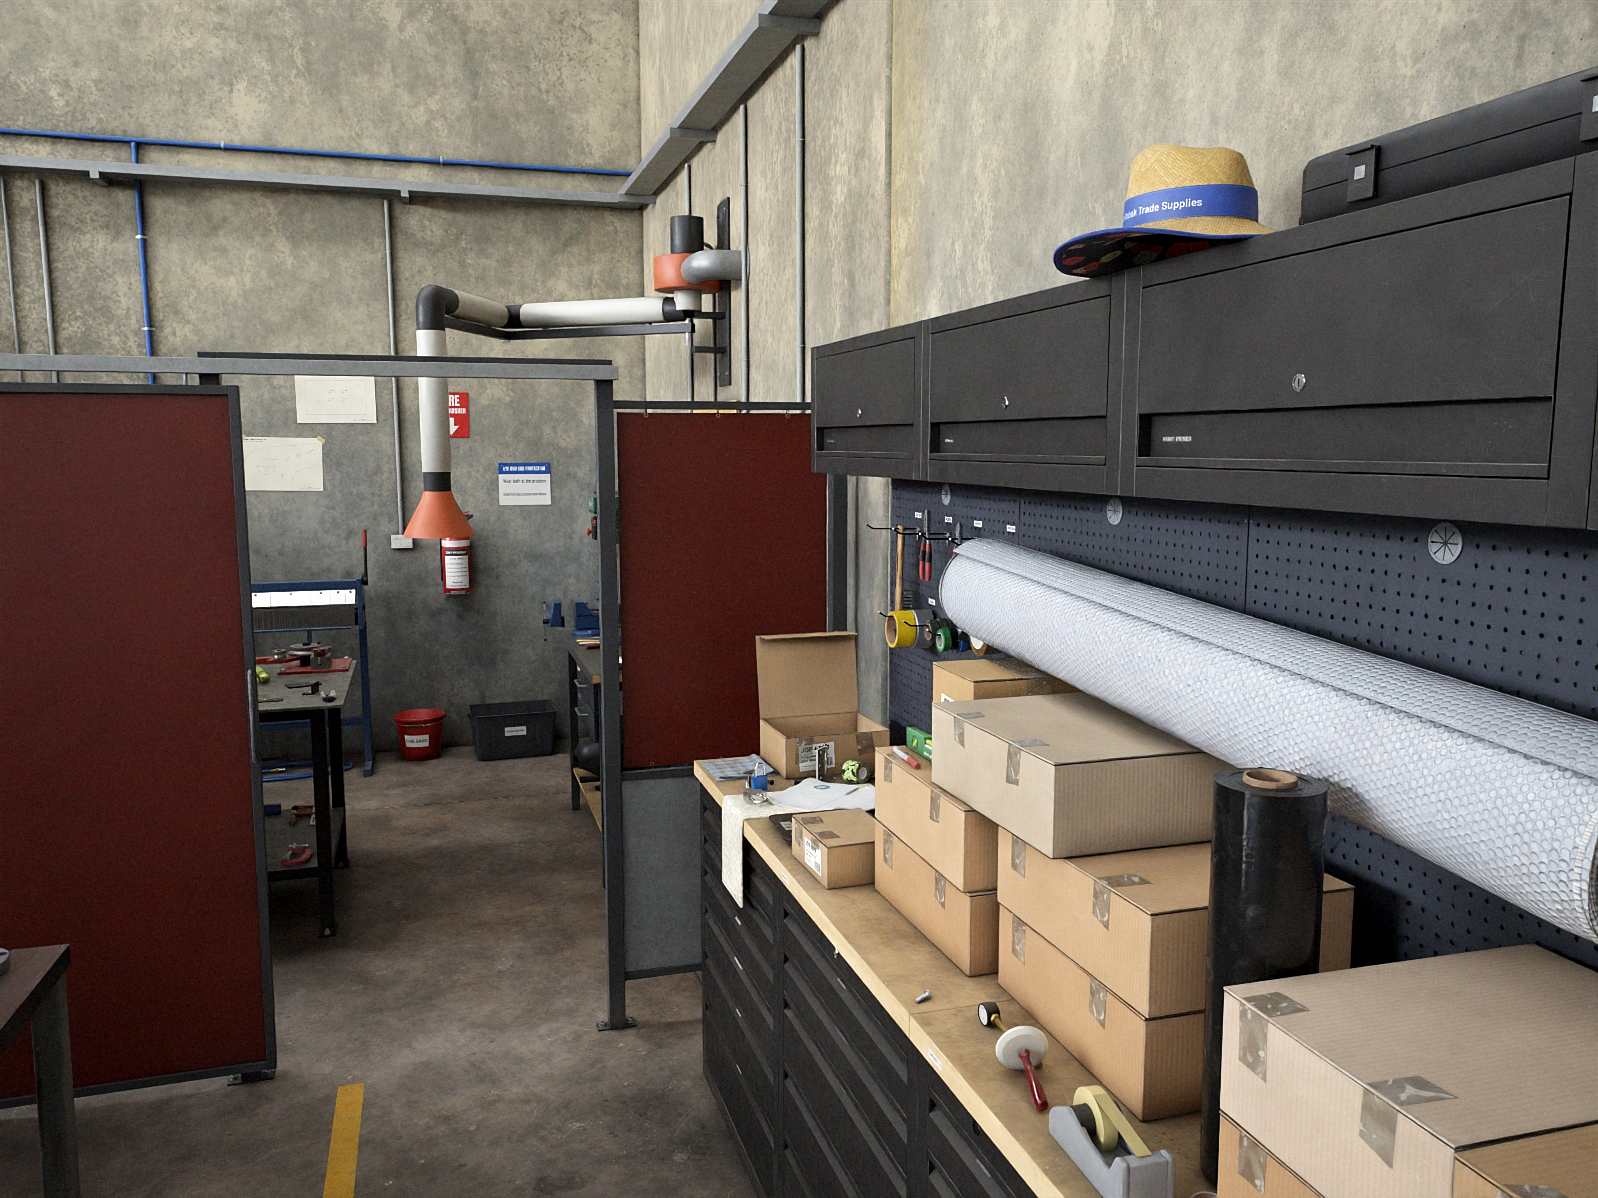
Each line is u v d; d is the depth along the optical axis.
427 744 7.010
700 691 3.786
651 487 3.666
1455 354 1.282
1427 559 1.634
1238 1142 1.343
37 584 3.180
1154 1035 1.597
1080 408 2.009
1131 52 2.308
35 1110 3.380
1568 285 1.155
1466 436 1.301
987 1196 1.692
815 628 3.872
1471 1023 1.276
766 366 4.817
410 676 7.229
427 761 7.017
